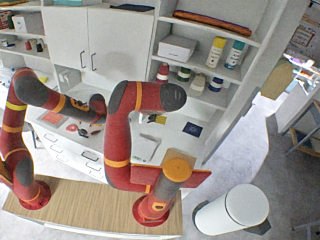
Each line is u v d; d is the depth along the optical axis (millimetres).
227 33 728
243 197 1081
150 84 524
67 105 649
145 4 986
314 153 2103
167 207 738
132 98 501
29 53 1319
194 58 1015
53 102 596
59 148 1449
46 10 903
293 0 672
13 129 685
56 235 1260
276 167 2135
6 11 1161
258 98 3408
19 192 672
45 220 776
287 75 1087
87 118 768
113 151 595
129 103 506
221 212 1109
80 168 1623
